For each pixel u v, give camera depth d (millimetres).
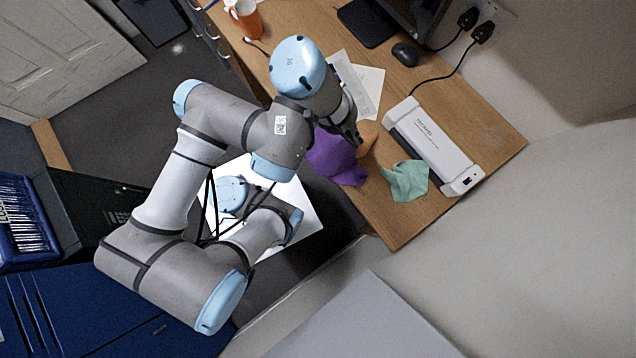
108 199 1032
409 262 509
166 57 1650
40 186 836
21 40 1173
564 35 484
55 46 1279
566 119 573
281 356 300
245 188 460
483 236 394
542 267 251
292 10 803
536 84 581
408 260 523
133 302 794
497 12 551
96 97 1583
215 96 254
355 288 342
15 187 778
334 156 577
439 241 501
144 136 1508
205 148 259
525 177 496
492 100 705
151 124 1527
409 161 649
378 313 231
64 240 789
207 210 653
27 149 1501
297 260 1309
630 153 325
